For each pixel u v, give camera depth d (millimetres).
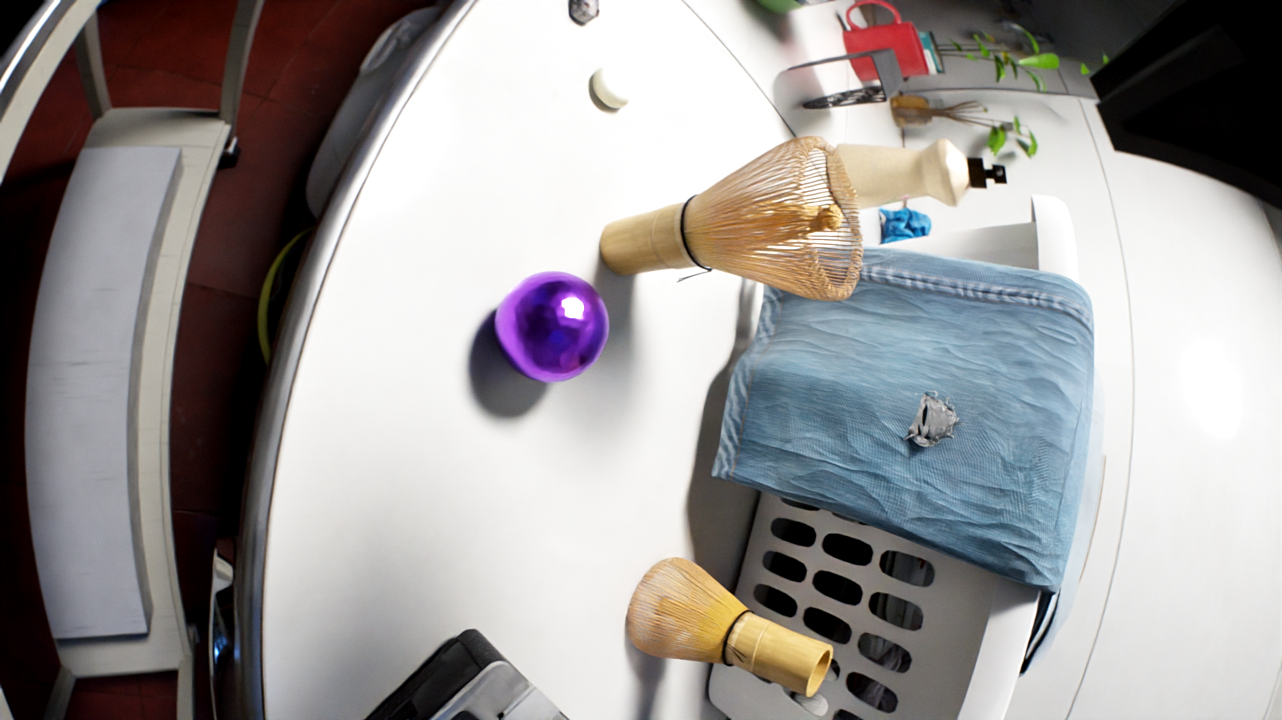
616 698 284
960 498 200
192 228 457
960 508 200
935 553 245
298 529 137
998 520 189
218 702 323
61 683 336
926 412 208
